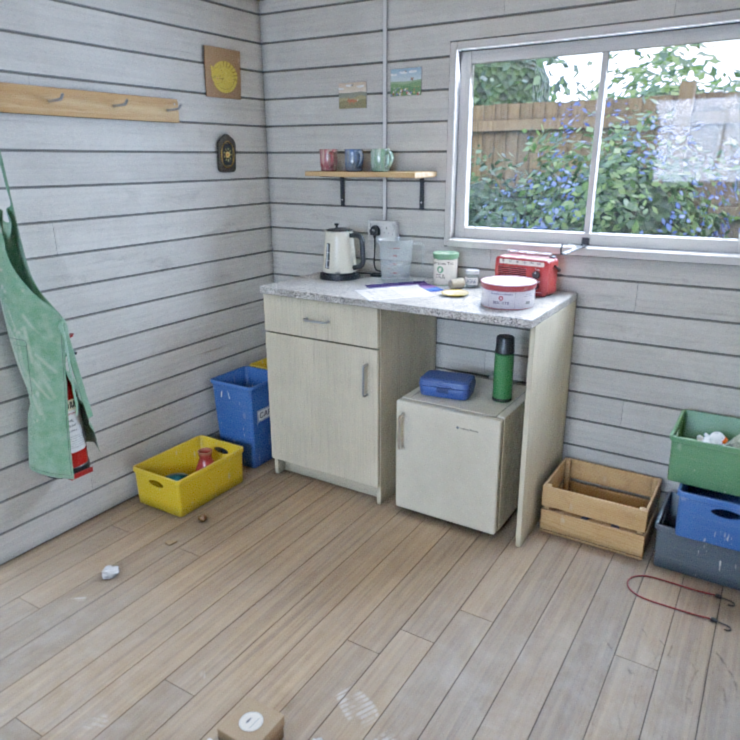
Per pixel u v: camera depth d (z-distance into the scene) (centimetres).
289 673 193.7
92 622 215.7
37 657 201.4
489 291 239.3
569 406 282.3
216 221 308.4
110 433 276.8
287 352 287.7
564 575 237.7
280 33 308.7
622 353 264.9
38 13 226.3
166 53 271.3
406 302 251.0
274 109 321.4
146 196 273.4
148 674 194.1
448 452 258.3
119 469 283.8
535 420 245.3
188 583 234.2
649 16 230.8
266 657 199.8
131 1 254.7
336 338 271.6
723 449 220.2
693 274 244.2
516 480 271.4
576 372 276.7
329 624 213.3
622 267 256.3
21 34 222.8
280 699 184.7
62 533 266.1
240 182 317.7
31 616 219.0
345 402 278.0
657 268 249.9
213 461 301.5
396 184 297.5
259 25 312.8
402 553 250.6
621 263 256.1
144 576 238.4
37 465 238.9
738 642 206.4
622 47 240.5
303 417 292.9
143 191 271.8
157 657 200.4
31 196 233.1
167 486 274.8
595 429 279.0
